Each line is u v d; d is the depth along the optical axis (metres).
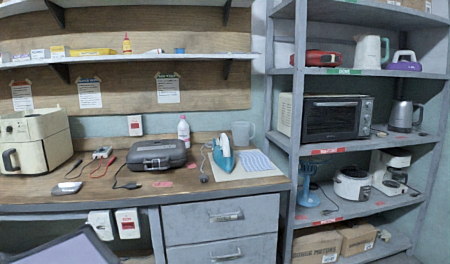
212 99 1.381
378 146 1.203
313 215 1.281
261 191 0.901
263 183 0.903
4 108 1.141
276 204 0.946
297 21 0.972
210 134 1.430
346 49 1.504
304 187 1.413
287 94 1.302
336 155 1.683
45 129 0.943
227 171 0.977
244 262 0.986
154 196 0.818
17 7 0.942
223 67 1.351
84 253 0.310
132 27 1.201
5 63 0.924
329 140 1.206
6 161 0.829
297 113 1.054
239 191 0.881
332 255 1.394
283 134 1.399
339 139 1.218
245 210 0.923
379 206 1.334
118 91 1.263
